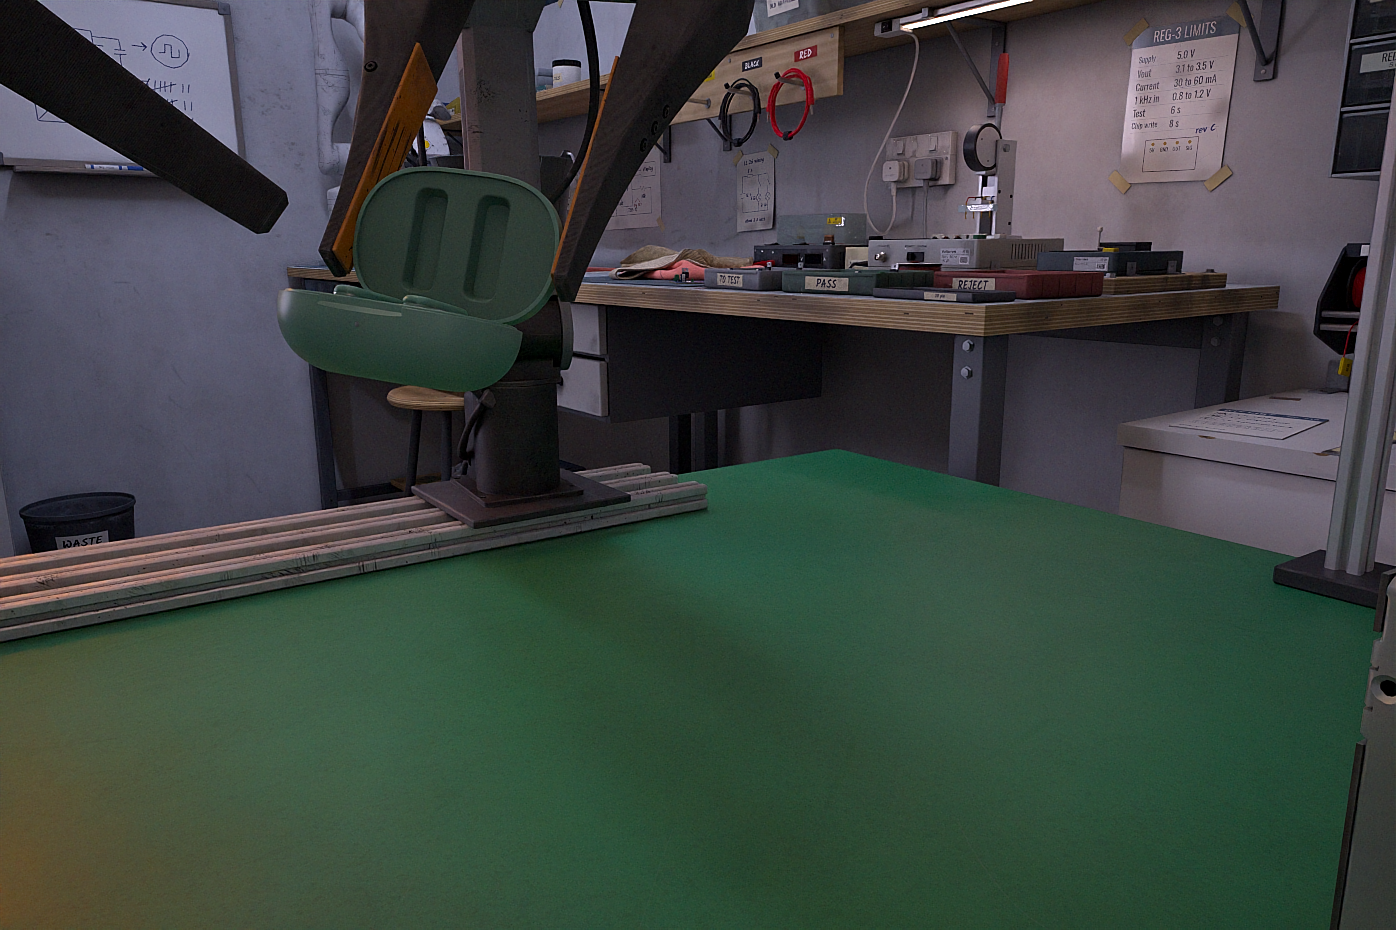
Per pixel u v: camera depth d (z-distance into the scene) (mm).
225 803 387
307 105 2912
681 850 355
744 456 2285
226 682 494
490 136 697
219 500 2956
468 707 465
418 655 525
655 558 683
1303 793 390
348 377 3117
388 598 610
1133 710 458
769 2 1759
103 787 400
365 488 3134
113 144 199
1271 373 1334
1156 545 706
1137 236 1458
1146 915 320
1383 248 572
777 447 2185
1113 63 1454
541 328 720
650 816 376
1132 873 341
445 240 270
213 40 2733
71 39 190
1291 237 1293
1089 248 1522
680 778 402
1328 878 338
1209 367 1320
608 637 547
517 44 694
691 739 434
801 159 2003
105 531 2556
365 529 694
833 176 1938
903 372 1859
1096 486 1566
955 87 1681
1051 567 659
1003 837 361
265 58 2826
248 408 2959
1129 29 1428
